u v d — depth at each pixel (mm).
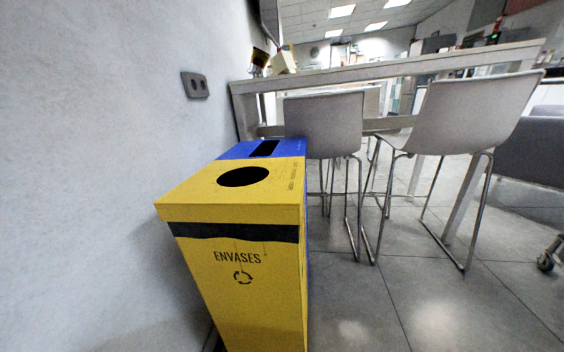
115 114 445
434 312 895
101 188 414
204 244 451
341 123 825
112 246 435
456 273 1060
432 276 1059
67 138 357
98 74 411
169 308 606
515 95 665
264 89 1008
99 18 414
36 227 316
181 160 669
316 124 838
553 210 1439
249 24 1432
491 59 789
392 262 1168
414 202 1717
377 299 976
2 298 281
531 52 758
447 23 4408
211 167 585
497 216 1442
